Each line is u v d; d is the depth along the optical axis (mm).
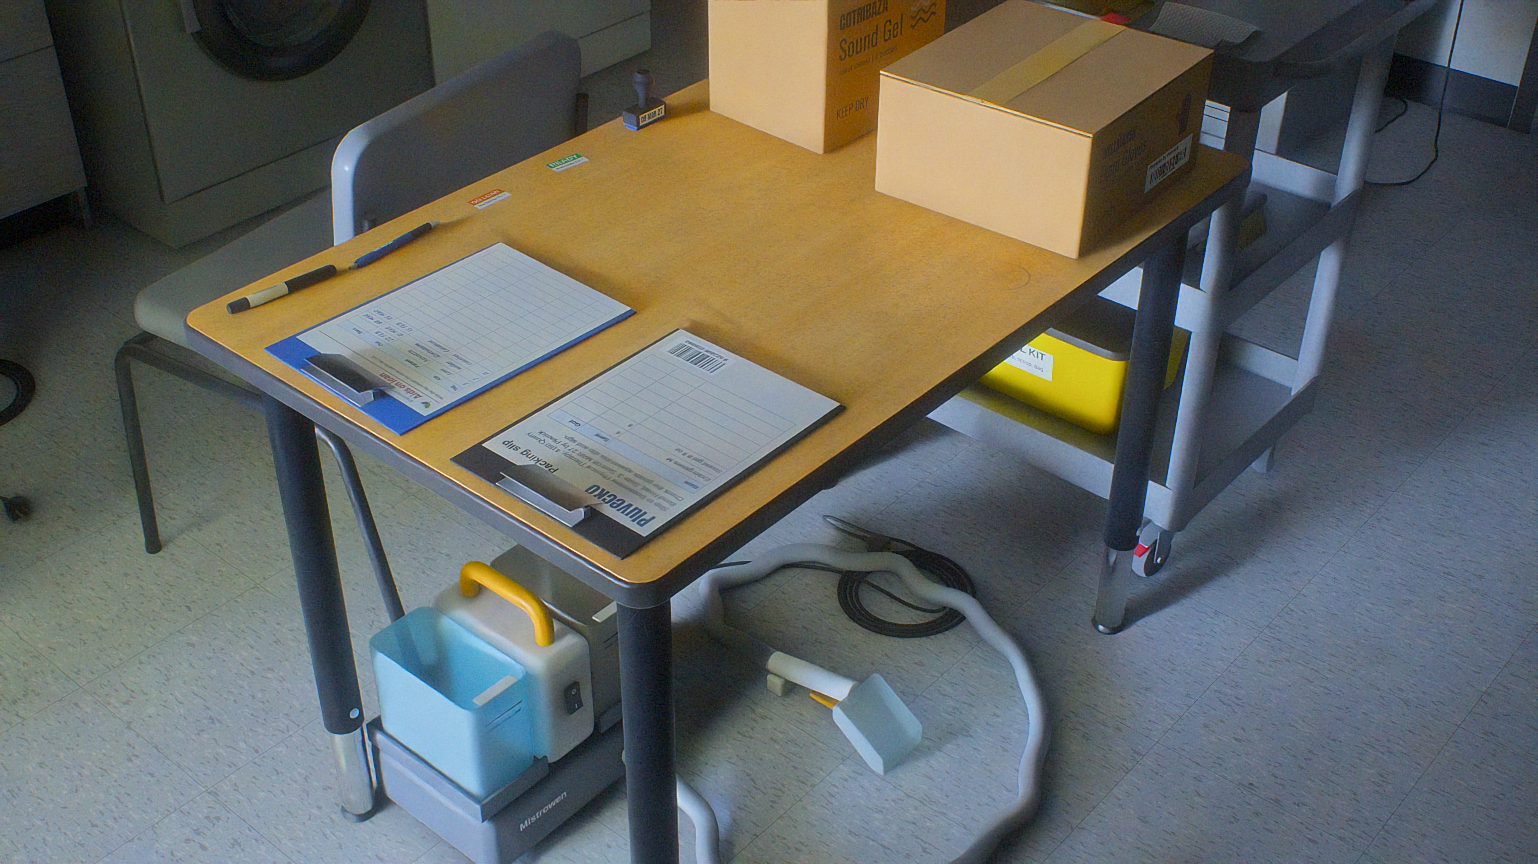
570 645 2166
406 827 2288
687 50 4422
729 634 2535
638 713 1691
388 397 1742
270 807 2315
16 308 3365
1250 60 2205
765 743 2418
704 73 4304
